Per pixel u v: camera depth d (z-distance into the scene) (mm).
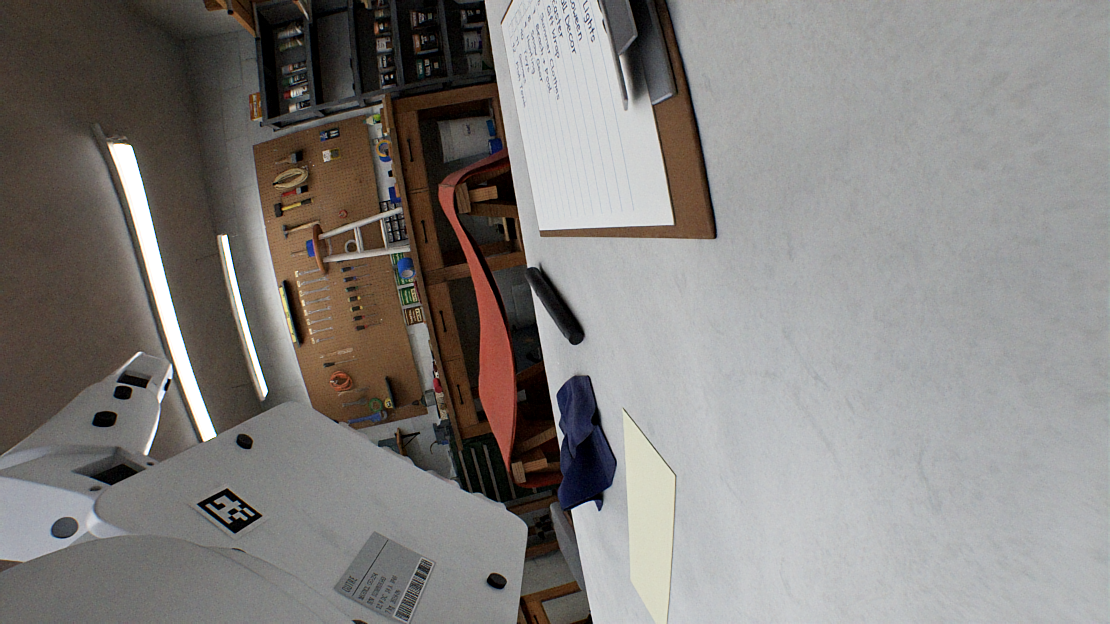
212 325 3159
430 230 3277
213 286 3302
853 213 141
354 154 3637
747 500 239
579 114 338
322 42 3366
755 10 154
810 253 166
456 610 90
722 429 254
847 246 147
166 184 2647
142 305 2196
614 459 451
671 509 342
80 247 1824
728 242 216
